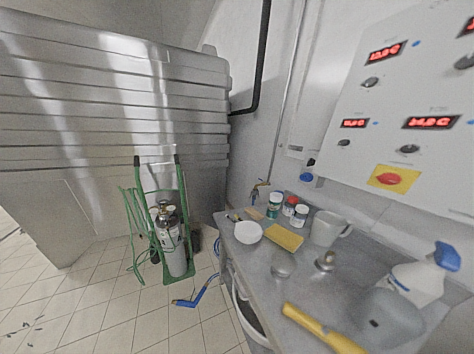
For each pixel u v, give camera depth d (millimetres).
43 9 1667
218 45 1740
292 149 927
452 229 425
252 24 1108
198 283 1110
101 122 820
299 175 832
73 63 684
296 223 685
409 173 375
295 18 777
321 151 589
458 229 416
